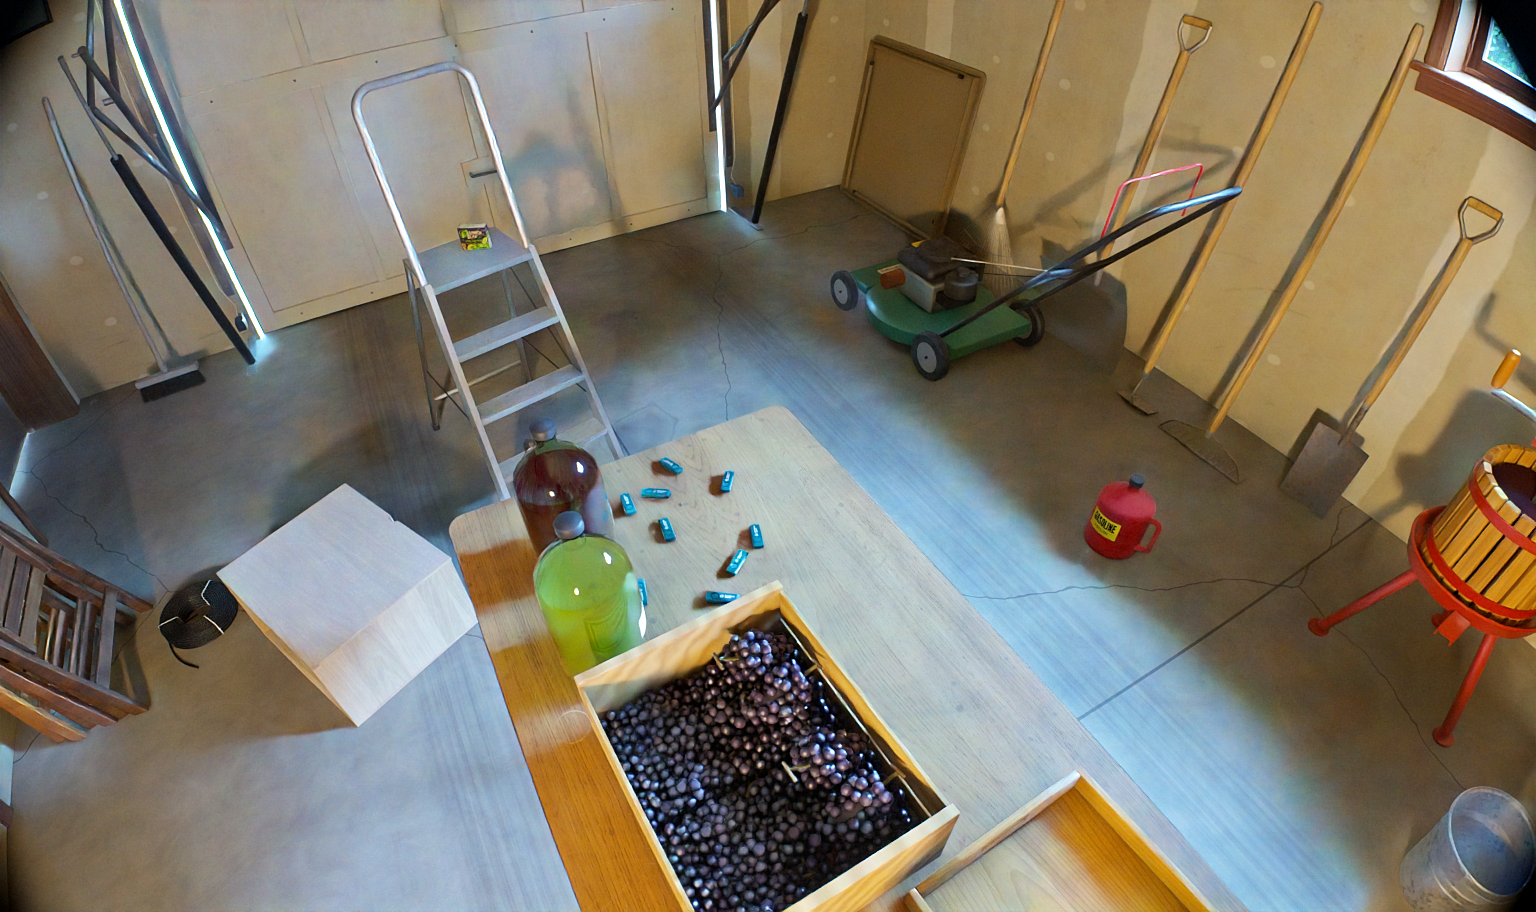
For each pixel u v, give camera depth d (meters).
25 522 2.322
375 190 3.252
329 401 2.981
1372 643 2.023
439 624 2.051
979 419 2.794
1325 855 1.608
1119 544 2.240
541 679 1.197
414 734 1.920
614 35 3.328
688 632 1.080
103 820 1.717
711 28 3.491
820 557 1.368
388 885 1.639
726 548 1.389
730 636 1.145
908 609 1.280
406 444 2.770
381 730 1.928
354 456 2.729
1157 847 0.934
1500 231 1.733
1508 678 1.896
